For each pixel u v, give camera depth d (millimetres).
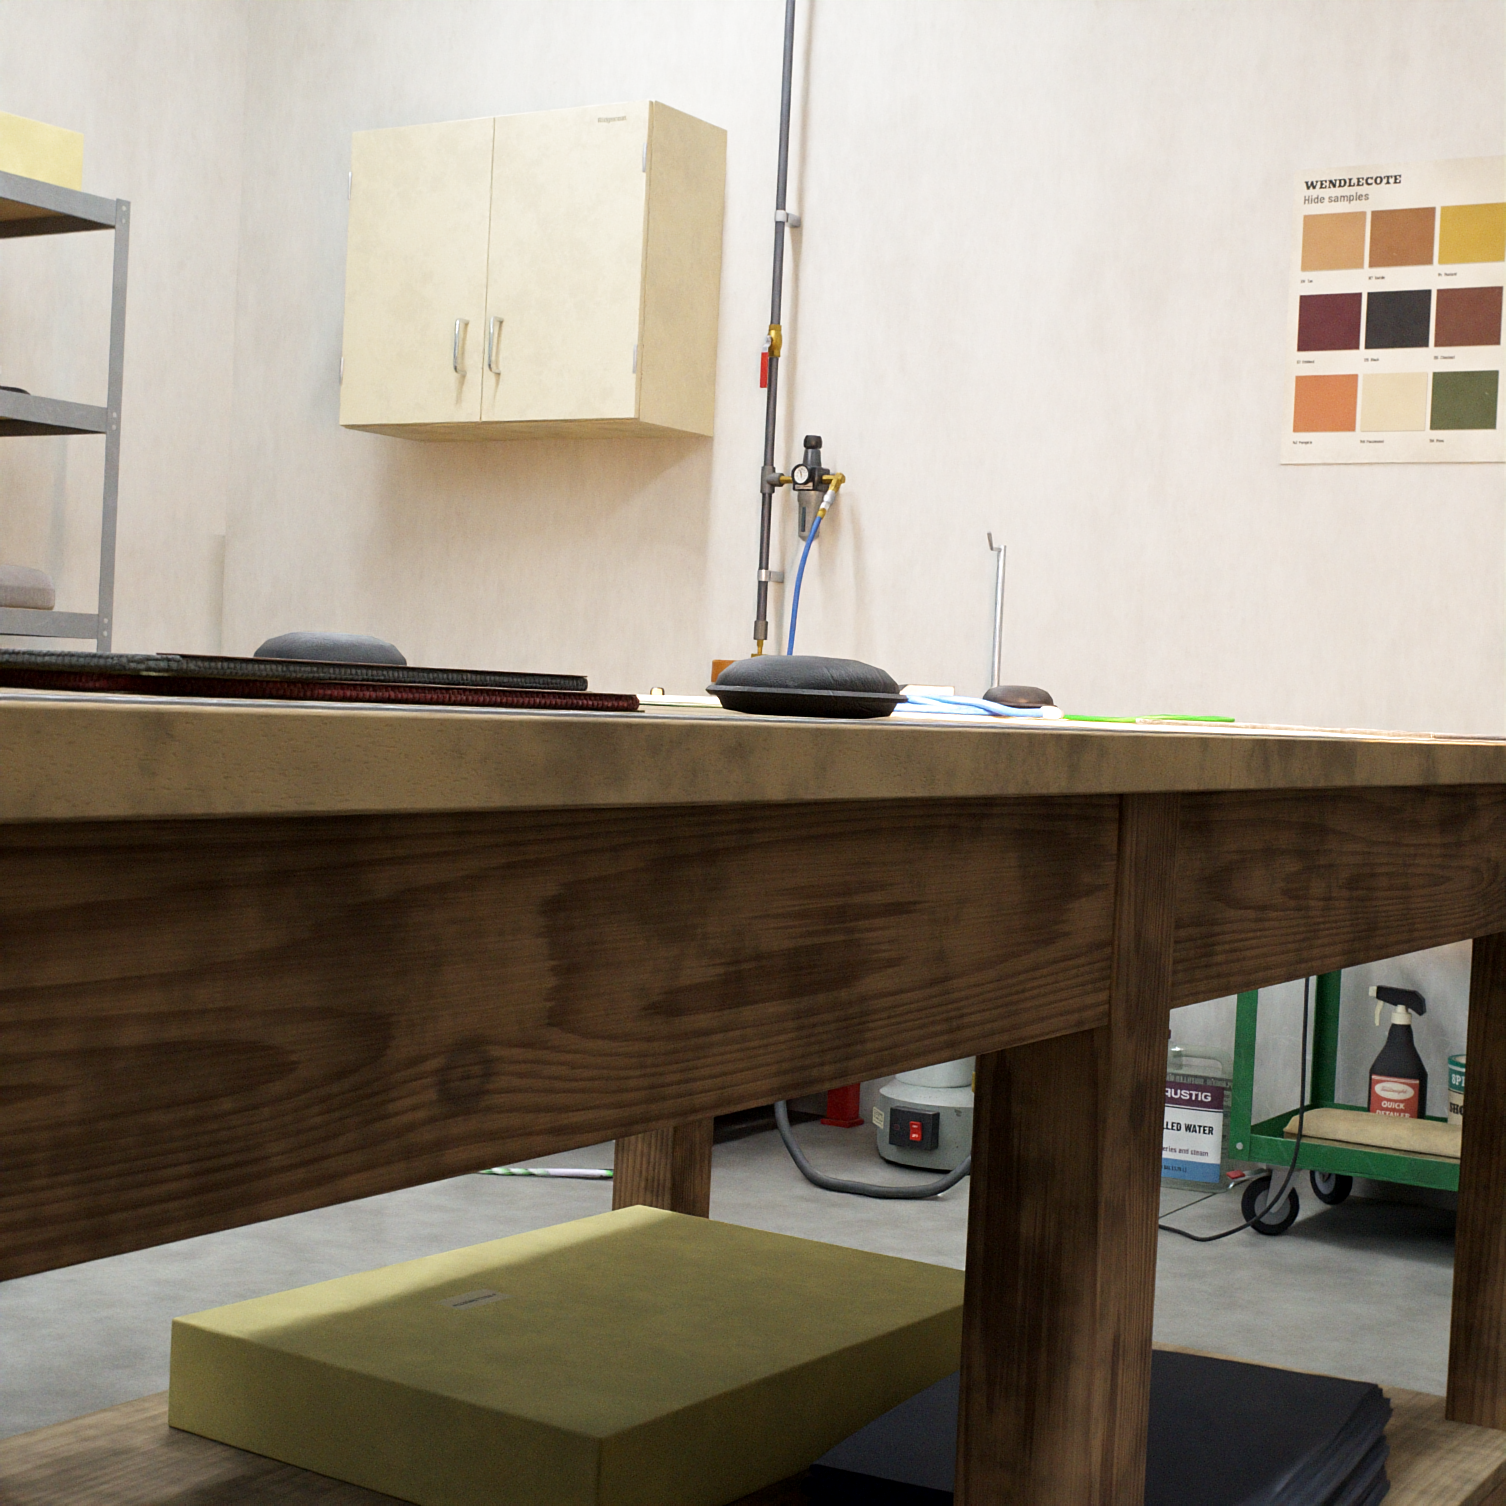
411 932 836
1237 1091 3989
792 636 4760
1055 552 4708
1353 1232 4067
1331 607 4414
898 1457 1871
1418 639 4329
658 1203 2868
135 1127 729
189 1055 747
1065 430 4698
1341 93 4409
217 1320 2158
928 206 4861
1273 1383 2128
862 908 1115
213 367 5815
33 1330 3087
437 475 5530
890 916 1139
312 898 792
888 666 4903
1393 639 4353
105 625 4929
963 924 1206
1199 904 1486
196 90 5716
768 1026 1047
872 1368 2210
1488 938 2352
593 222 4933
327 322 5710
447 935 853
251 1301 2229
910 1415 1978
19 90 5262
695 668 5152
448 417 5131
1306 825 1653
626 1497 1905
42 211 4970
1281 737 1455
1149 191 4608
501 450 5432
